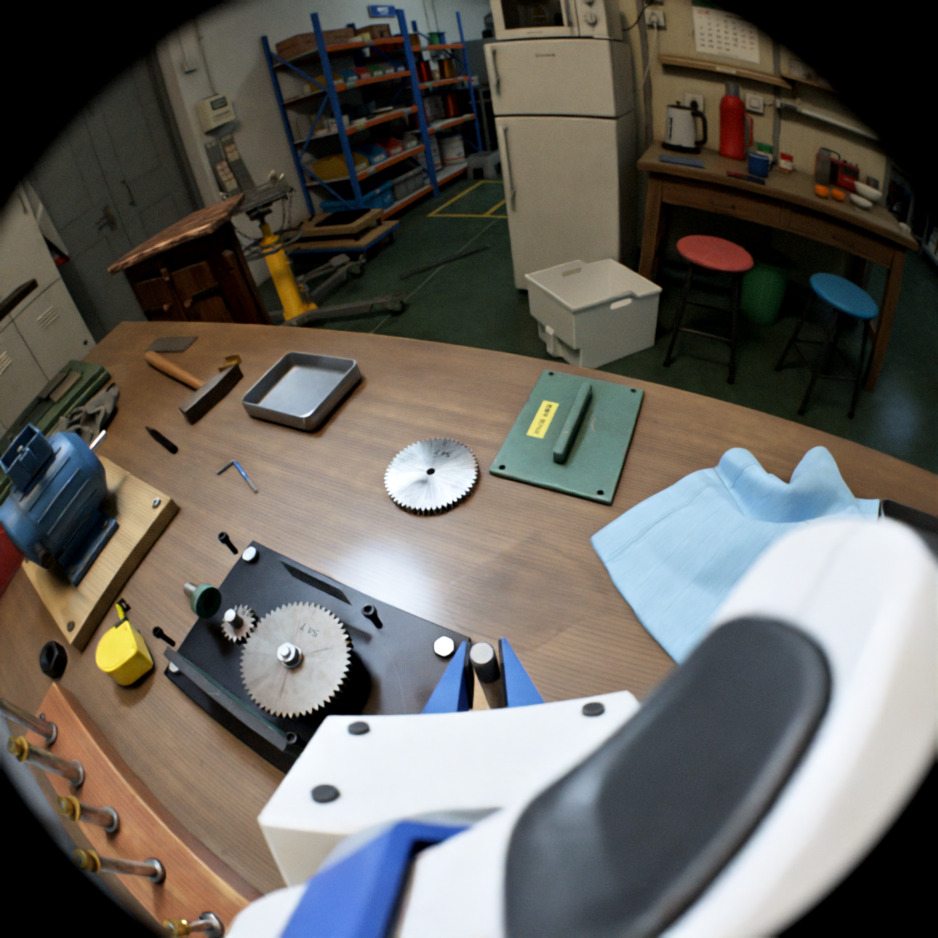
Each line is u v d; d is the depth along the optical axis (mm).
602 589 345
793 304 1988
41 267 1219
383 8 2575
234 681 321
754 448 405
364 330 2214
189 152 2059
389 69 2527
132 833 218
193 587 336
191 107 1815
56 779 239
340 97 2790
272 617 314
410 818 67
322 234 2728
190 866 207
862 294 1188
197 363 665
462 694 180
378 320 2256
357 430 494
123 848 209
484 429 468
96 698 324
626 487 400
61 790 233
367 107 2944
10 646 365
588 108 1362
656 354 1808
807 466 341
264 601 365
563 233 1856
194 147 2019
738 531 317
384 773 90
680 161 1401
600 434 434
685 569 331
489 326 2073
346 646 296
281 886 224
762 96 1286
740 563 314
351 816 74
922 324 1829
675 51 1321
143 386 663
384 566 385
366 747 102
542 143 1562
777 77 1158
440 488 418
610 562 351
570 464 417
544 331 1897
